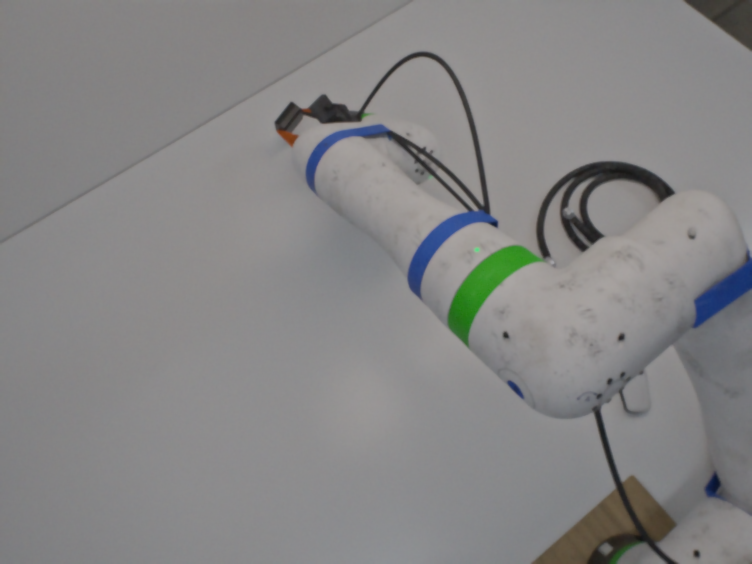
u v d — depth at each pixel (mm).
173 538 971
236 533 970
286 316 1114
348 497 986
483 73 1323
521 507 970
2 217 1154
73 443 1037
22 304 1144
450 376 1059
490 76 1319
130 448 1030
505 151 1241
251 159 1256
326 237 1177
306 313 1115
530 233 1164
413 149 879
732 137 1233
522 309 568
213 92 1245
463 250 626
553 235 1160
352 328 1100
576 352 537
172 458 1021
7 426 1053
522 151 1239
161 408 1055
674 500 967
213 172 1246
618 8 1382
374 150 788
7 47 917
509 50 1346
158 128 1227
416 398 1045
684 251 579
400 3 1398
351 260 1155
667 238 588
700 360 654
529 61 1331
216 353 1091
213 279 1150
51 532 982
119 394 1068
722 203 604
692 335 637
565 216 1145
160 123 1220
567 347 539
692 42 1335
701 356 649
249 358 1085
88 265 1171
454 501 977
